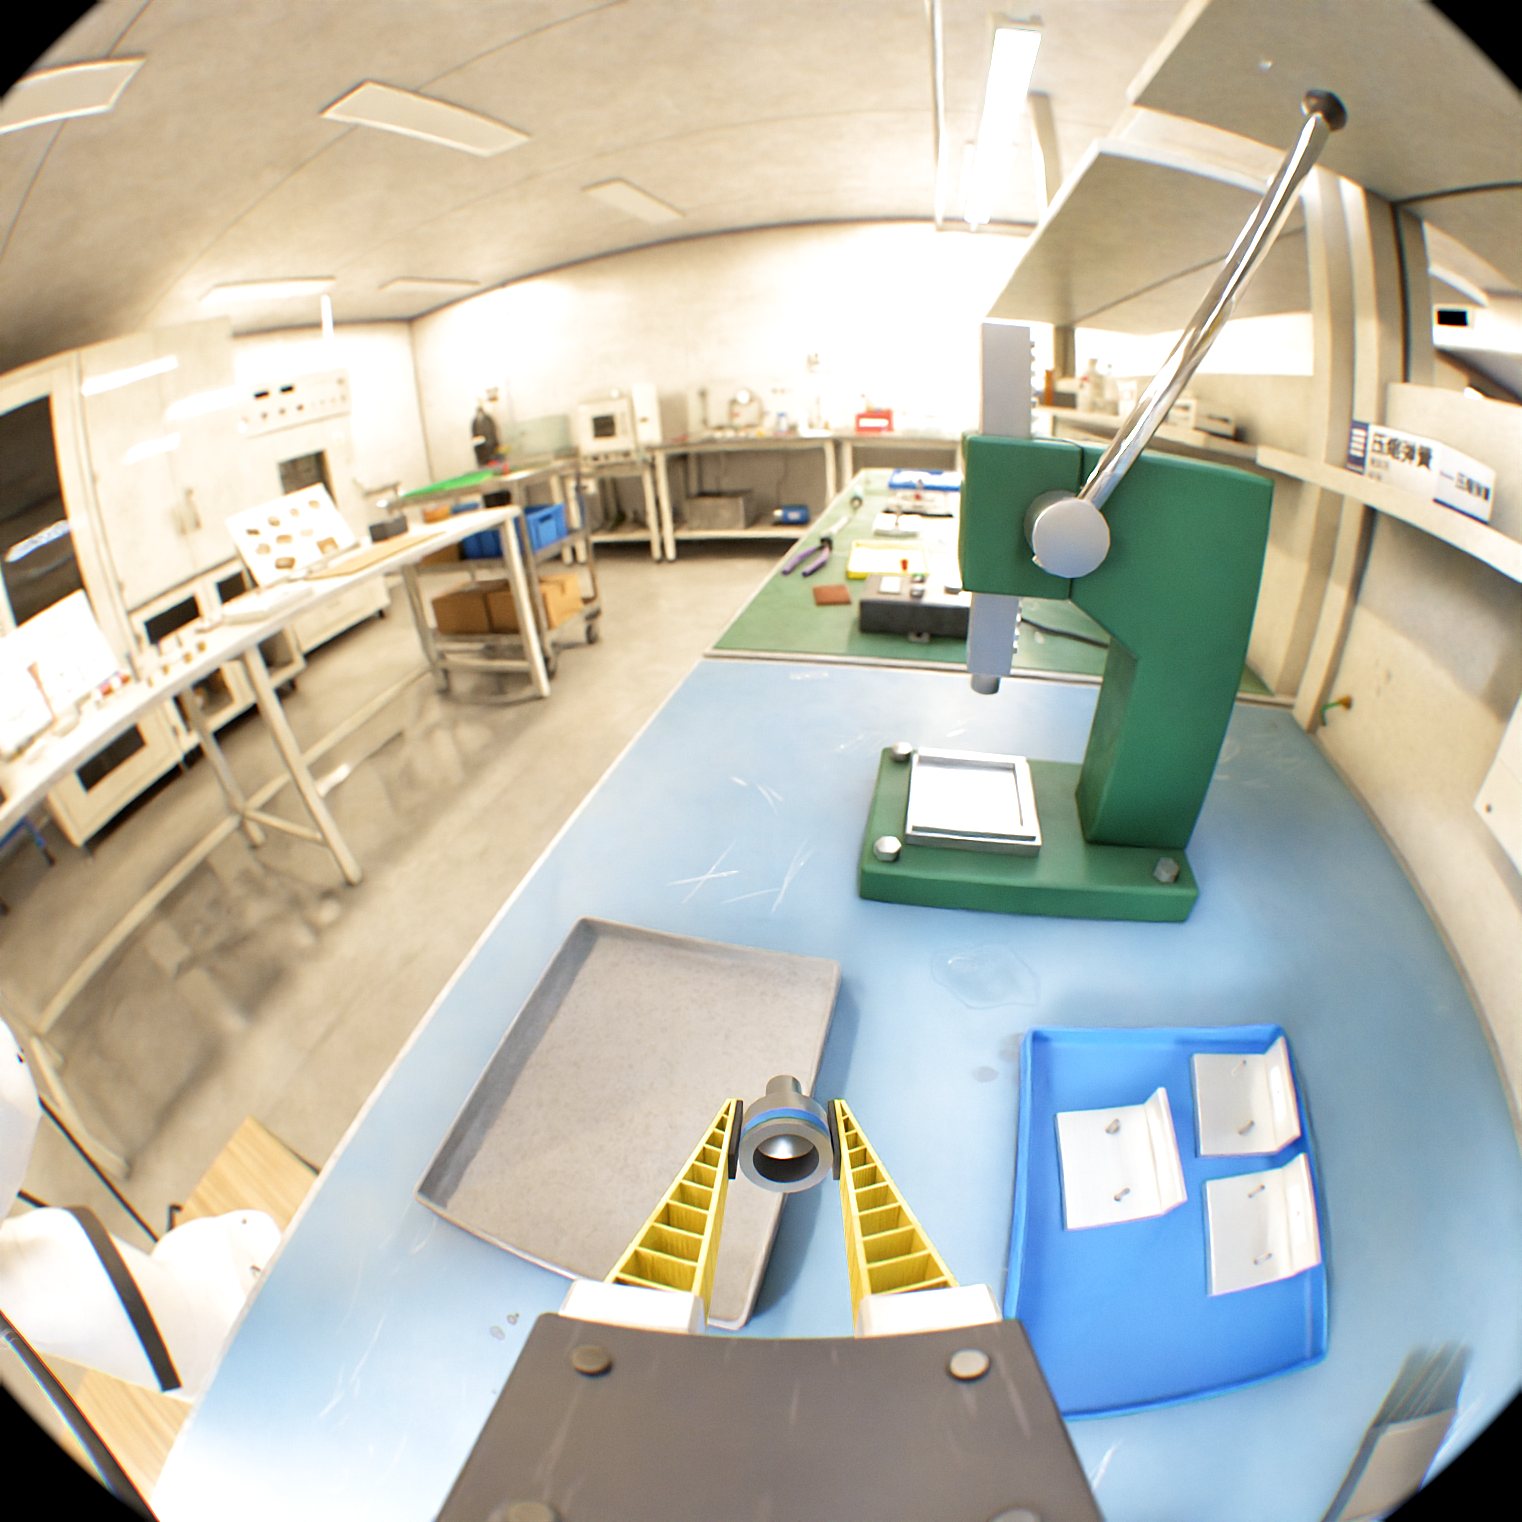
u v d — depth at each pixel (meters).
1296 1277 0.118
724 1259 0.191
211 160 0.674
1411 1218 0.107
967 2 0.683
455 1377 0.129
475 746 2.149
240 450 2.098
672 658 2.698
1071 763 0.433
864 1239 0.101
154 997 1.048
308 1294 0.144
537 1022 0.301
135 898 1.377
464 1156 0.227
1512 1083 0.122
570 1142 0.240
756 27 0.913
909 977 0.321
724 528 4.004
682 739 0.555
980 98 0.627
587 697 2.426
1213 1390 0.087
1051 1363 0.130
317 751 1.921
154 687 0.889
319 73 0.570
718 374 3.930
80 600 0.931
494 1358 0.142
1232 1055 0.229
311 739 2.305
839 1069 0.275
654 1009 0.310
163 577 1.836
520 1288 0.175
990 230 1.518
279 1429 0.068
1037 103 1.180
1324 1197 0.148
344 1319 0.139
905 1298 0.078
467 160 1.531
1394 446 0.231
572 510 4.092
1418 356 0.251
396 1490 0.065
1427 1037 0.190
